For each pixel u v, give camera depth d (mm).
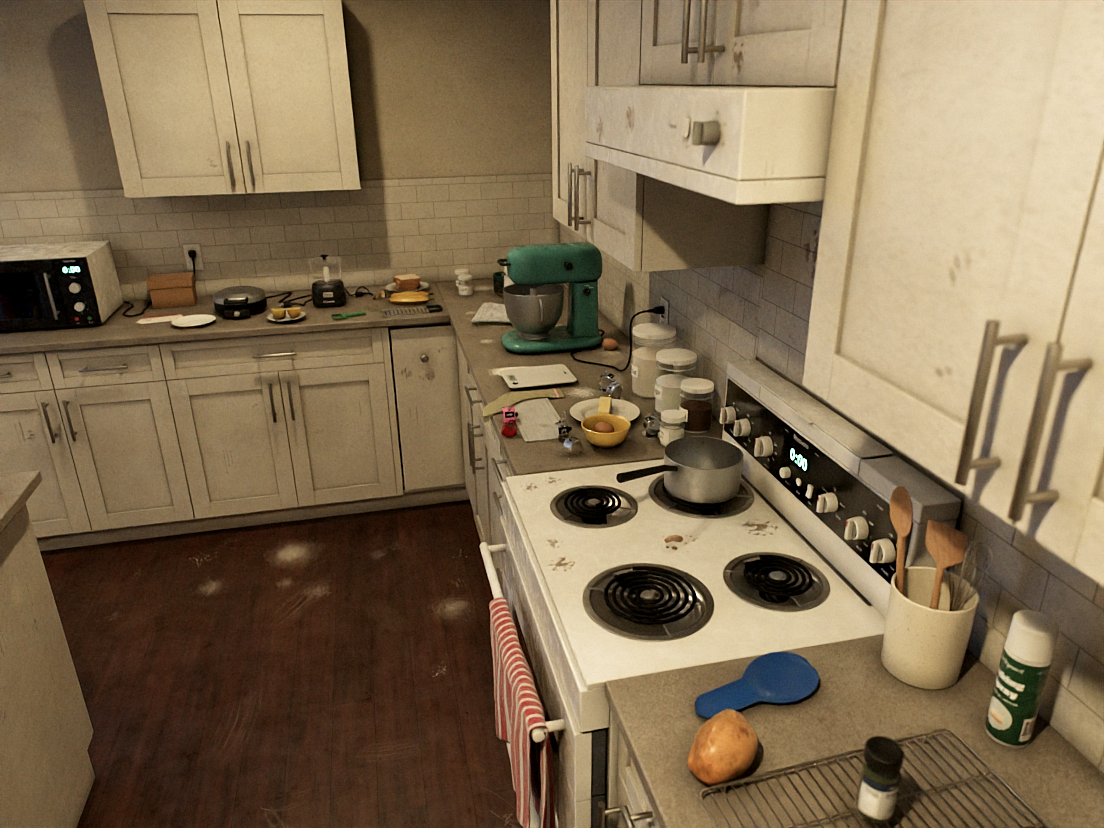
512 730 1558
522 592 1764
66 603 3075
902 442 959
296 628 2915
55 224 3440
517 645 1605
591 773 1385
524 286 2959
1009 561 1251
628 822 1179
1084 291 695
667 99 1251
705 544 1688
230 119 3152
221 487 3432
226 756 2368
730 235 1888
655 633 1463
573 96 2258
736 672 1318
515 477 1983
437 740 2413
